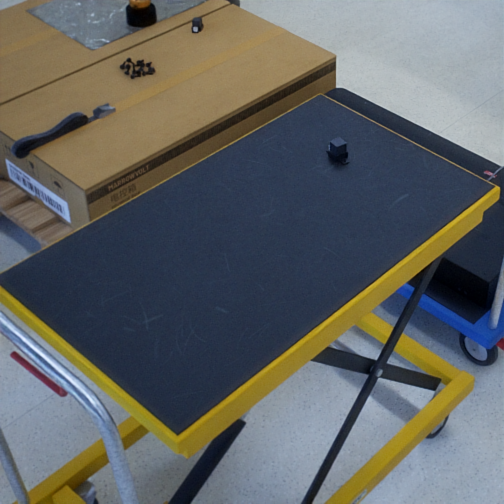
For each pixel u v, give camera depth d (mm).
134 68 3223
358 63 4055
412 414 2606
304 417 2577
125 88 3159
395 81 3958
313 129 2272
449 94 3902
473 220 2144
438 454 2507
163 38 3431
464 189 2121
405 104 3825
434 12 4458
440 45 4216
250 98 3154
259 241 1947
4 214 2990
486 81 3998
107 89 3149
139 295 1807
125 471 1487
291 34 3505
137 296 1805
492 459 2504
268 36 3483
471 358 2755
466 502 2398
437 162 2195
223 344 1722
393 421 2583
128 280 1837
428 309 2695
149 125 3000
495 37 4302
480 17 4445
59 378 1444
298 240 1956
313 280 1866
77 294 1800
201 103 3114
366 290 1856
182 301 1801
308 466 2456
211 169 2127
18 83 3147
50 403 2567
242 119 3147
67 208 2862
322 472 2141
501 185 2958
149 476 2406
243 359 1697
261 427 2544
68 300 1786
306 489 2402
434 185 2126
